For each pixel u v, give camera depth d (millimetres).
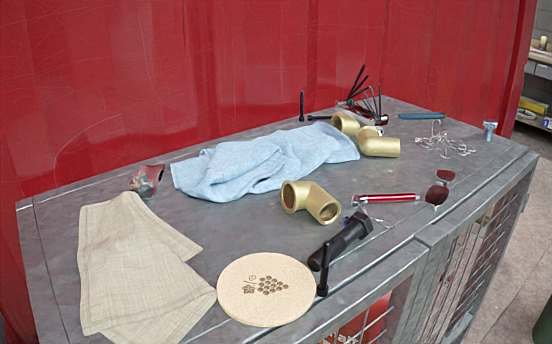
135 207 492
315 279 382
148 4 568
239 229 459
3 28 441
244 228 461
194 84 681
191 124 711
